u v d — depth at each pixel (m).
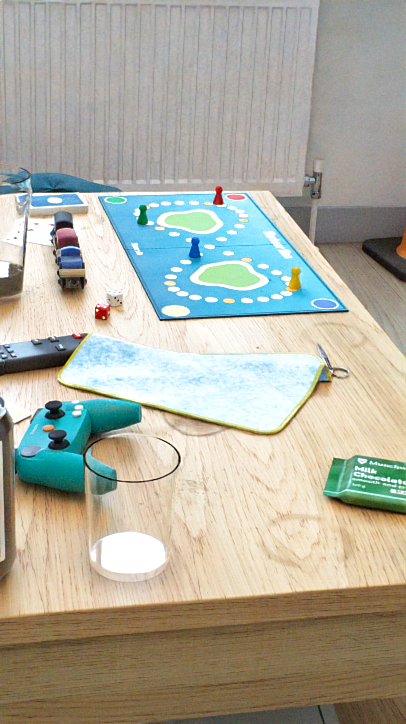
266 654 1.013
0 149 2.715
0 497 0.912
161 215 1.790
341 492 1.083
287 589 0.963
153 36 2.667
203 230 1.738
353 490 1.080
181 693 1.013
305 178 2.910
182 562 0.989
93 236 1.698
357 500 1.075
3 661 0.961
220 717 1.194
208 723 1.185
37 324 1.411
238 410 1.232
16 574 0.962
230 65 2.738
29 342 1.323
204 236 1.715
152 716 1.017
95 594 0.944
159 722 1.183
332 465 1.133
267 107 2.799
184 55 2.707
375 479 1.098
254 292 1.530
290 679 1.031
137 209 1.810
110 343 1.322
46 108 2.691
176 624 0.949
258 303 1.498
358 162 2.999
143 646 0.983
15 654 0.960
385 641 1.033
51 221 1.745
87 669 0.981
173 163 2.812
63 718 0.999
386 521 1.062
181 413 1.221
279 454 1.160
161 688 1.006
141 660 0.989
